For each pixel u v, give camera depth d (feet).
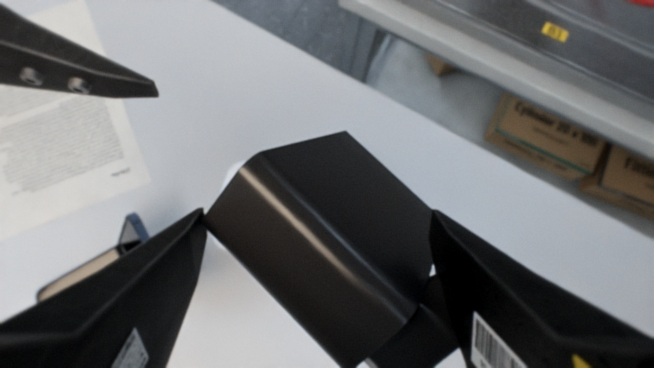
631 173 3.351
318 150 0.465
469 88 3.773
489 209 1.365
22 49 0.404
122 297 0.272
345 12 4.604
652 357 0.177
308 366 1.266
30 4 1.465
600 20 1.505
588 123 1.611
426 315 0.371
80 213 1.337
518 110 3.430
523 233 1.352
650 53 1.510
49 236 1.322
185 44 1.450
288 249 0.361
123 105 1.403
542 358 0.247
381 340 0.344
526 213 1.365
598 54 1.480
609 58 1.478
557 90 1.566
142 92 0.461
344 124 1.408
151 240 0.341
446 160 1.392
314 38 4.540
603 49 1.484
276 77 1.434
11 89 1.405
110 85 0.448
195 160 1.375
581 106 1.556
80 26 1.452
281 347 1.274
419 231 0.475
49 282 1.274
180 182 1.361
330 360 1.270
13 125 1.380
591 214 1.368
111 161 1.367
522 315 0.263
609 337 0.235
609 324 0.246
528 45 1.491
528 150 3.490
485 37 1.560
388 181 0.540
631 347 0.191
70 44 0.420
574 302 0.266
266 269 0.372
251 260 0.376
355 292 0.345
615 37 1.519
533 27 1.495
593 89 1.533
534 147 3.399
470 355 0.335
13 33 0.404
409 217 0.489
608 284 1.328
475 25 1.530
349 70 2.329
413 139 1.403
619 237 1.356
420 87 3.766
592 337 0.235
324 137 0.510
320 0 4.625
